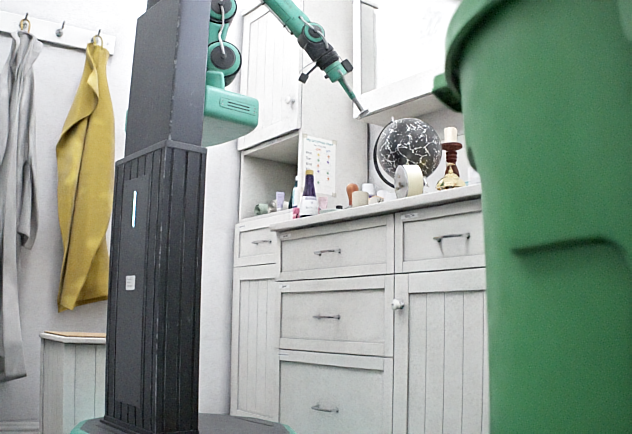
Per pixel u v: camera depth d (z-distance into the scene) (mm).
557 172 520
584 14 497
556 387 525
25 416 2079
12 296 1950
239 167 2727
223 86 1623
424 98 2172
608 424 470
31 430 2075
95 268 2232
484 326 1502
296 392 2072
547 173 531
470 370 1519
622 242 461
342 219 1940
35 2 2255
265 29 2648
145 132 1536
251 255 2542
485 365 1485
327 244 2024
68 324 2218
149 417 1343
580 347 504
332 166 2445
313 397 1998
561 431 514
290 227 2139
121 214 1559
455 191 1578
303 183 2353
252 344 2471
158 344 1350
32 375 2115
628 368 461
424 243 1692
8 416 2044
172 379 1361
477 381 1497
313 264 2071
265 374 2380
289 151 2632
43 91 2250
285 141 2484
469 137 694
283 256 2212
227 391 2571
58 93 2285
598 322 489
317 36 1756
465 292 1561
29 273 2155
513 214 575
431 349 1629
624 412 460
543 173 535
